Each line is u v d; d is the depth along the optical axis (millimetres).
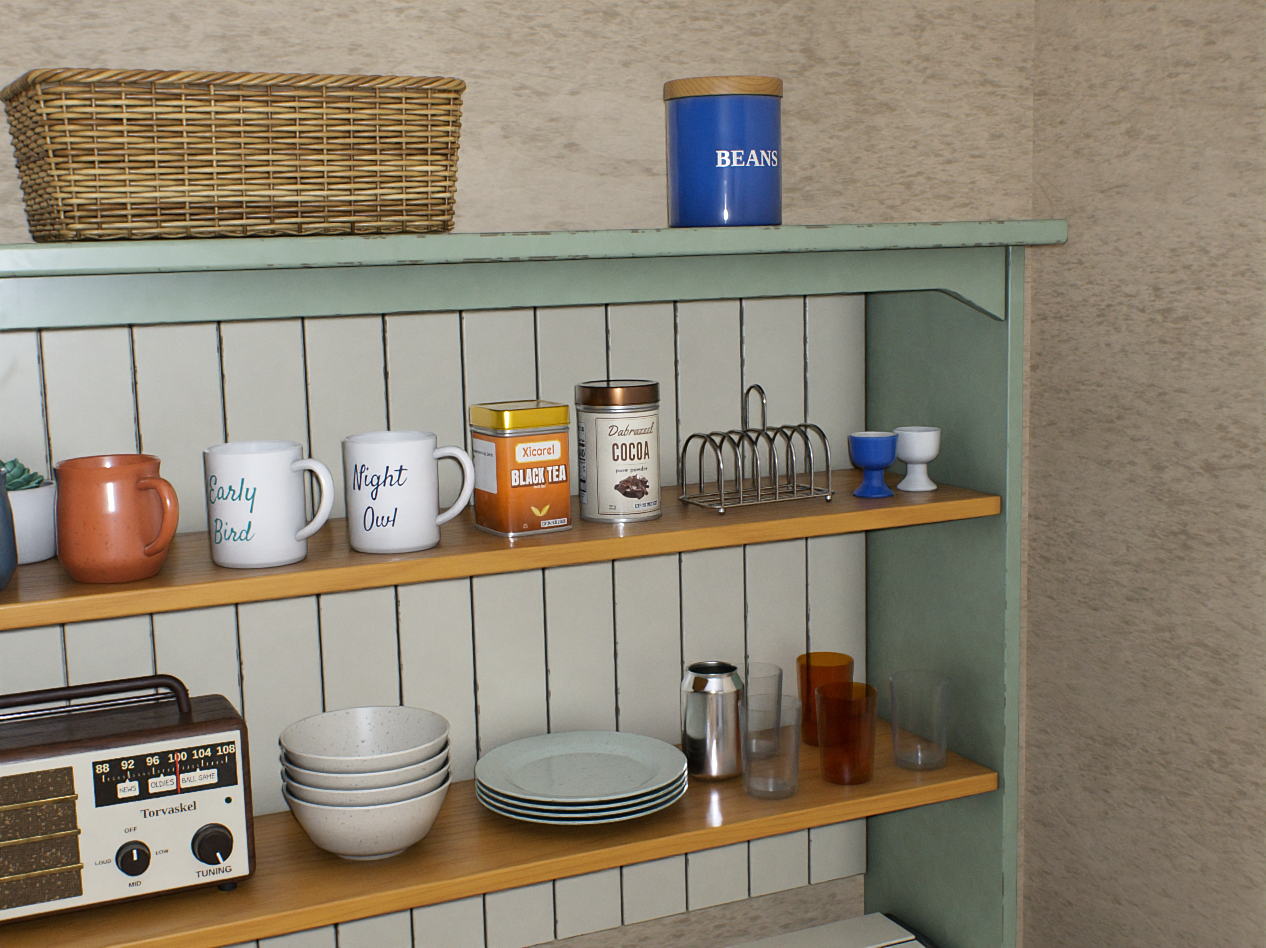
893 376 1793
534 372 1671
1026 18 1915
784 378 1796
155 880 1381
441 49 1624
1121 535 1860
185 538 1508
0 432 1461
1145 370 1801
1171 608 1796
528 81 1666
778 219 1565
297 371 1567
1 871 1325
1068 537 1944
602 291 1418
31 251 1186
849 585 1868
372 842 1453
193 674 1562
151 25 1506
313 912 1383
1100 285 1856
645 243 1393
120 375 1498
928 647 1777
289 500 1366
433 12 1616
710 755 1657
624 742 1688
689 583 1779
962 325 1671
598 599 1734
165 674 1415
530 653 1709
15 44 1459
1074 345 1905
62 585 1312
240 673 1588
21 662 1494
